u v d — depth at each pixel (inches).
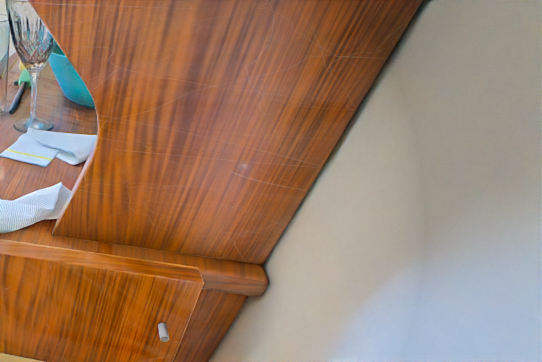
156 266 11.52
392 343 6.98
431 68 6.92
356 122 8.74
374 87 8.31
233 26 8.01
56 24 8.72
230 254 11.94
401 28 7.44
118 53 8.83
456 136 6.27
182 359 15.80
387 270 7.31
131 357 13.35
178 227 11.70
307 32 7.80
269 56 8.22
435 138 6.65
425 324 6.38
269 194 10.33
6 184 16.14
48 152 18.51
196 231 11.65
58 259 11.67
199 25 8.13
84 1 8.30
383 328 7.23
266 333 11.52
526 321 4.96
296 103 8.71
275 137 9.31
